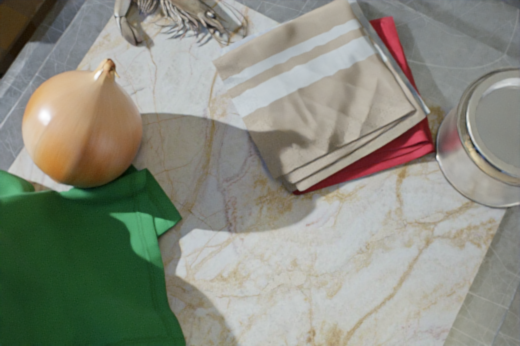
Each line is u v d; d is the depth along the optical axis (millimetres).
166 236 516
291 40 542
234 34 560
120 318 470
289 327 500
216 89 547
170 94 546
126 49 555
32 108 467
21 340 437
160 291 504
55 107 458
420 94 550
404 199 525
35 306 457
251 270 510
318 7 569
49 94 464
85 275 484
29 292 454
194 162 531
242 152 534
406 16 568
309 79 536
